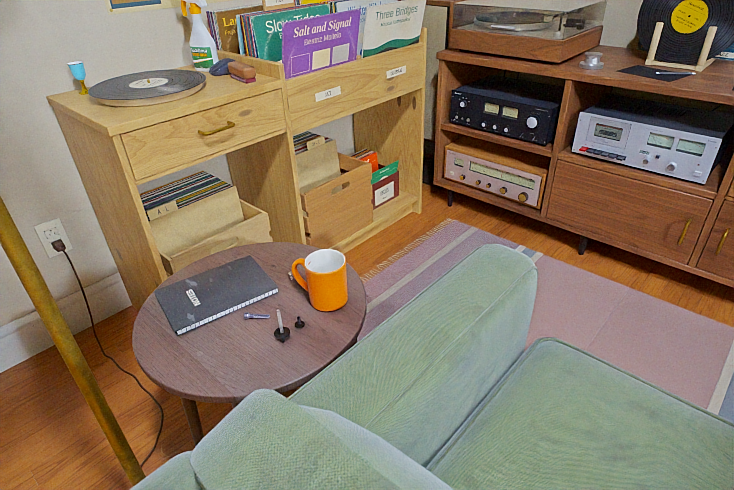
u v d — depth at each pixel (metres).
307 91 1.471
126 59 1.444
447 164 2.123
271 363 0.811
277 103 1.404
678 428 0.772
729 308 1.613
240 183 1.820
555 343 0.946
